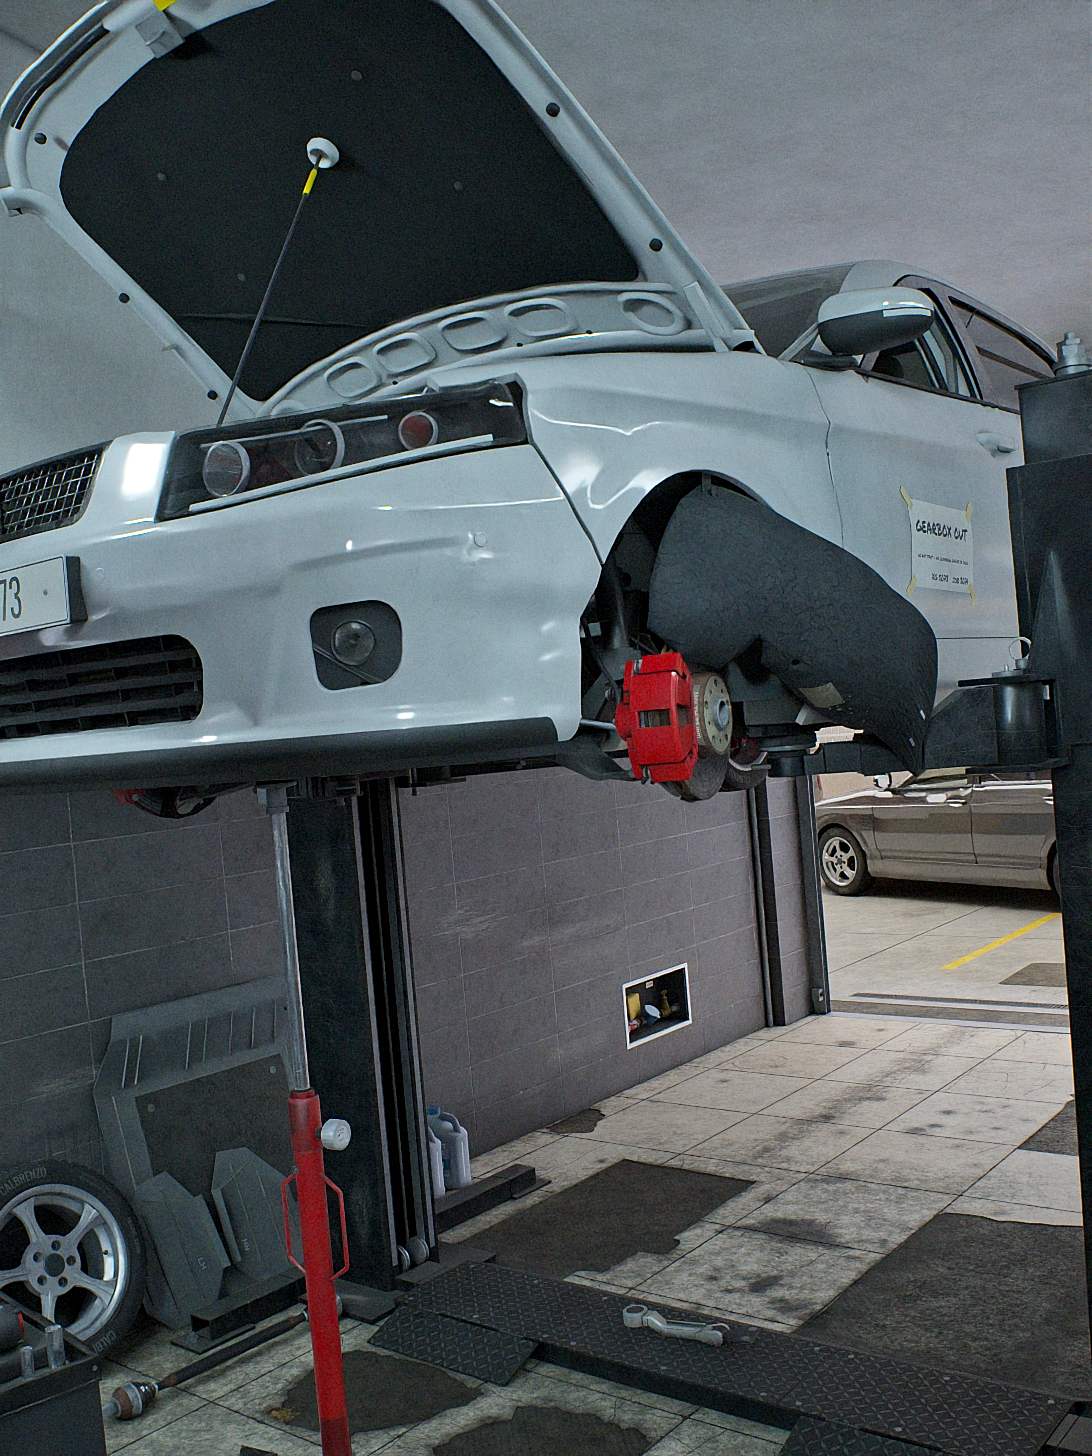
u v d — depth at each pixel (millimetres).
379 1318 4300
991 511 3524
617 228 2757
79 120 2953
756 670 2898
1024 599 3037
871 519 2964
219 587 2071
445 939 5828
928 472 3250
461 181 2805
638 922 6907
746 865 7736
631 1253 4696
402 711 2103
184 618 2106
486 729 2131
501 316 3113
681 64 4515
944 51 4370
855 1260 4457
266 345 3431
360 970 4470
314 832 4566
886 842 11990
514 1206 5243
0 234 4430
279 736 2096
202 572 2076
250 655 2088
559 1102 6342
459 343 3235
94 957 4534
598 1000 6615
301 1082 2900
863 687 2591
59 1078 4404
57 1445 2081
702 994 7313
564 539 2198
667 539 2456
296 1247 4796
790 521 2542
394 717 2097
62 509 2296
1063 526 2974
